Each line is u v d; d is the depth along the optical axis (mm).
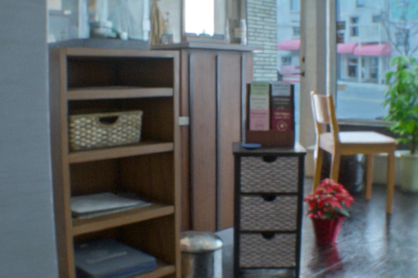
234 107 2904
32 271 920
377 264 2564
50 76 1473
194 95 2684
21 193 896
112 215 1644
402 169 4240
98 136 1605
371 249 2804
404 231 3114
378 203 3860
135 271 1688
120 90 1586
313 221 2965
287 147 2508
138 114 1713
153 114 1822
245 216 2429
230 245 2942
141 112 1721
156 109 1808
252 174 2404
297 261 2440
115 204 1728
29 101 894
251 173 2404
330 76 5153
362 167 4160
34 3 882
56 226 1526
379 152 3506
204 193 2794
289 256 2441
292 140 2511
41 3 891
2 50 849
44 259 937
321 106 3635
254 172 2402
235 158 2398
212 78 2765
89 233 1942
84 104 1884
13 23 858
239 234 2636
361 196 4109
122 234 2031
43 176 925
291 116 2558
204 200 2798
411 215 3481
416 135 4220
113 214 1657
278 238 2433
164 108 1776
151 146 1690
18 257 899
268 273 2499
